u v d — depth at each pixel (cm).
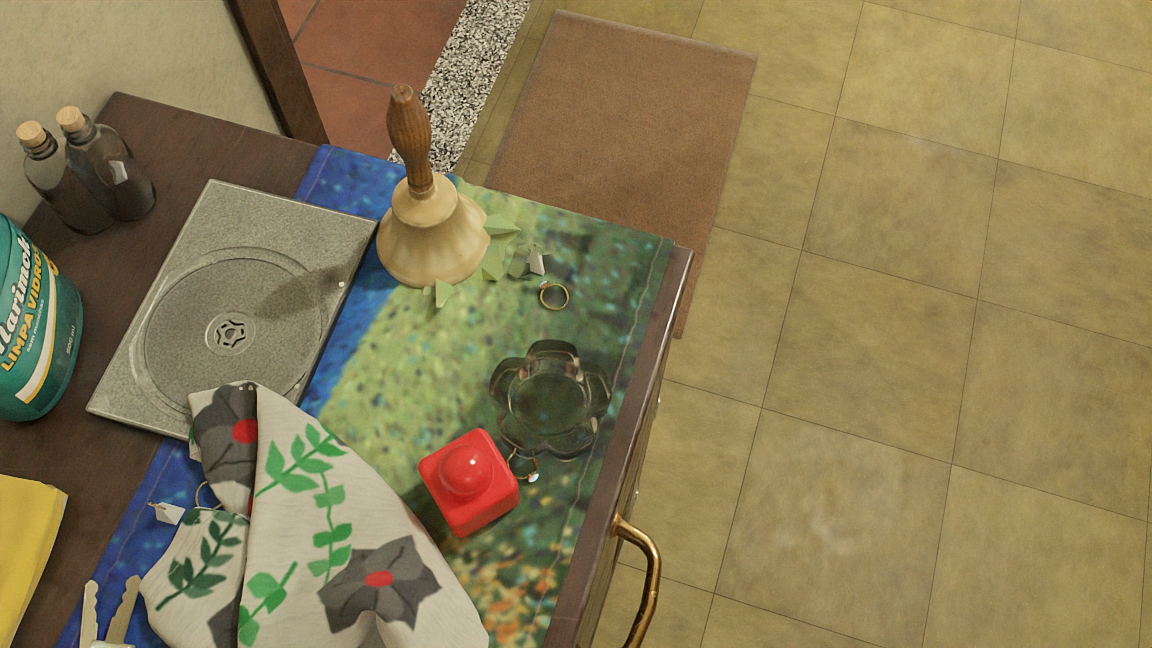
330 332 63.8
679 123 171.1
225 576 55.8
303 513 57.0
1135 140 170.8
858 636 132.8
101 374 63.0
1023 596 135.3
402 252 64.8
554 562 57.7
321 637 51.4
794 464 143.8
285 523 56.6
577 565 57.8
